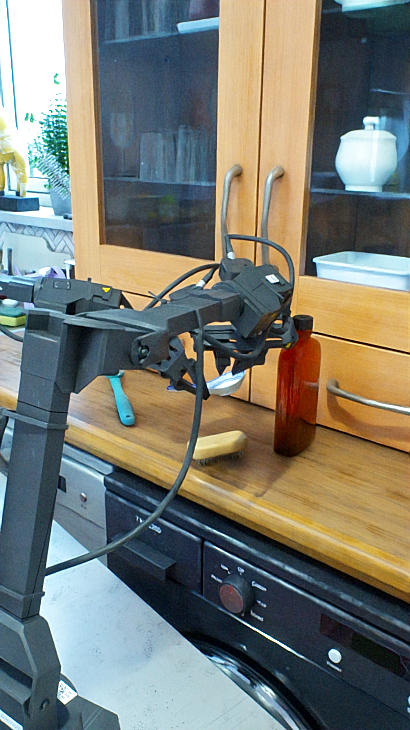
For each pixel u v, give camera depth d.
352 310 0.993
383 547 0.759
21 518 0.527
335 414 1.060
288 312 0.818
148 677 0.718
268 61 0.985
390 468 0.948
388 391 0.985
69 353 0.506
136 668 0.731
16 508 0.530
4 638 0.531
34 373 0.516
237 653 0.938
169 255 1.227
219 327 0.877
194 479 0.914
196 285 0.963
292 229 1.029
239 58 1.017
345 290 0.993
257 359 0.915
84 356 0.513
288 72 0.967
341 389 1.008
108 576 0.887
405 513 0.831
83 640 0.771
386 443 1.010
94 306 0.895
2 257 2.189
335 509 0.838
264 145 1.025
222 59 1.039
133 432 1.056
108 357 0.508
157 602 1.025
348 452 0.997
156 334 0.549
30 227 2.058
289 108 0.980
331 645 0.795
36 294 0.888
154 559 0.964
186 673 0.725
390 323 0.956
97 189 1.314
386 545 0.763
